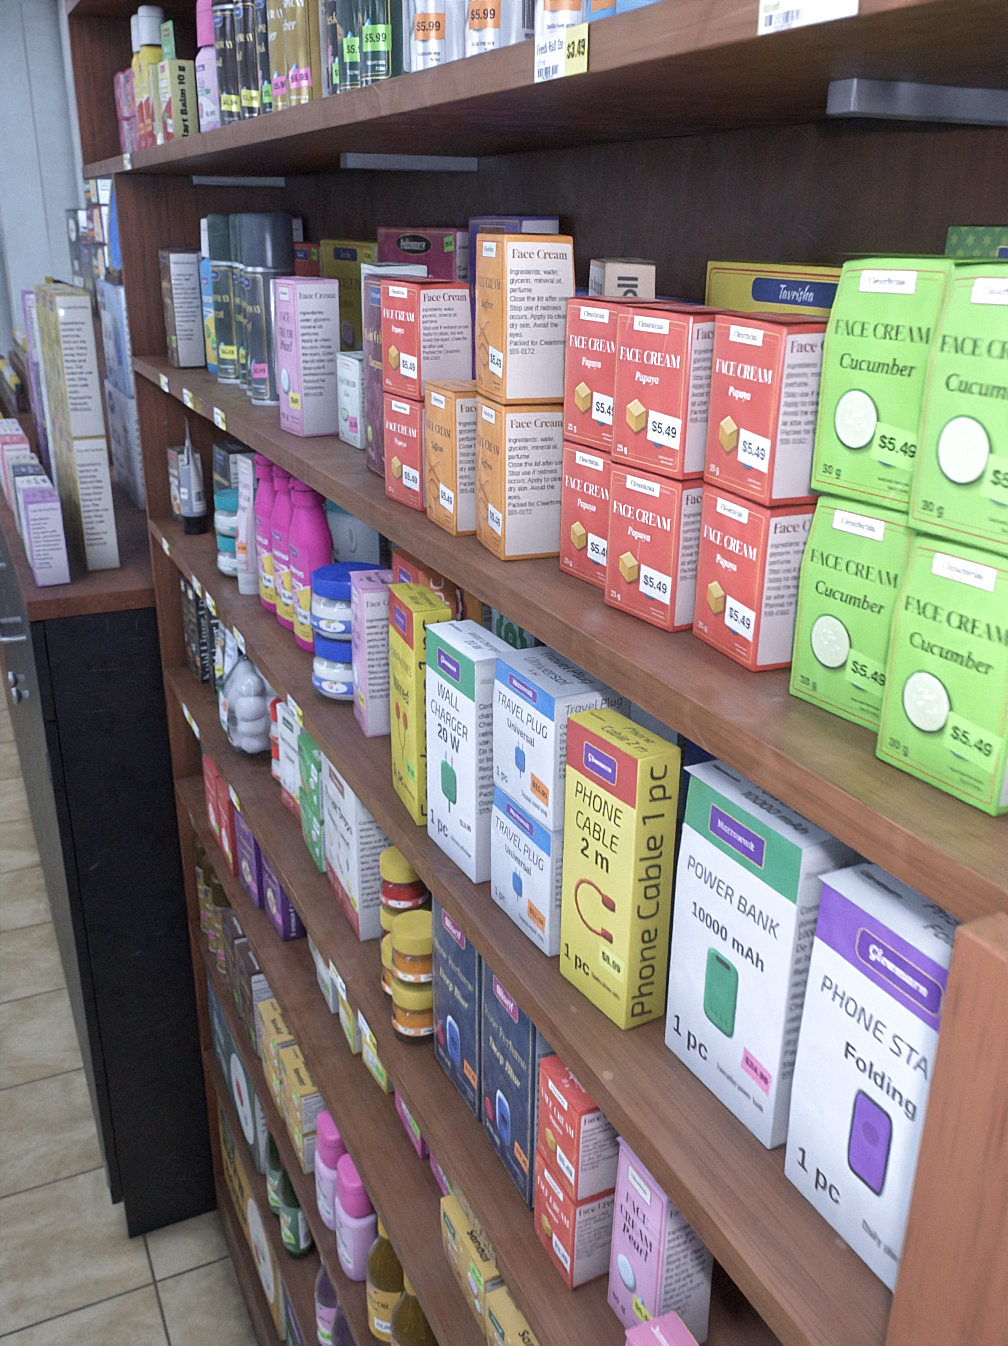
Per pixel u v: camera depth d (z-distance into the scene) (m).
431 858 0.766
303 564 1.098
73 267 3.002
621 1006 0.600
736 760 0.425
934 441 0.354
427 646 0.744
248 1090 1.660
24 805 3.561
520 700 0.641
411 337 0.696
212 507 1.658
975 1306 0.324
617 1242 0.682
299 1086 1.337
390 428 0.741
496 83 0.516
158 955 1.896
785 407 0.435
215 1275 1.983
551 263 0.577
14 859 3.261
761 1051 0.519
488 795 0.717
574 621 0.531
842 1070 0.463
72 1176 2.184
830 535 0.417
